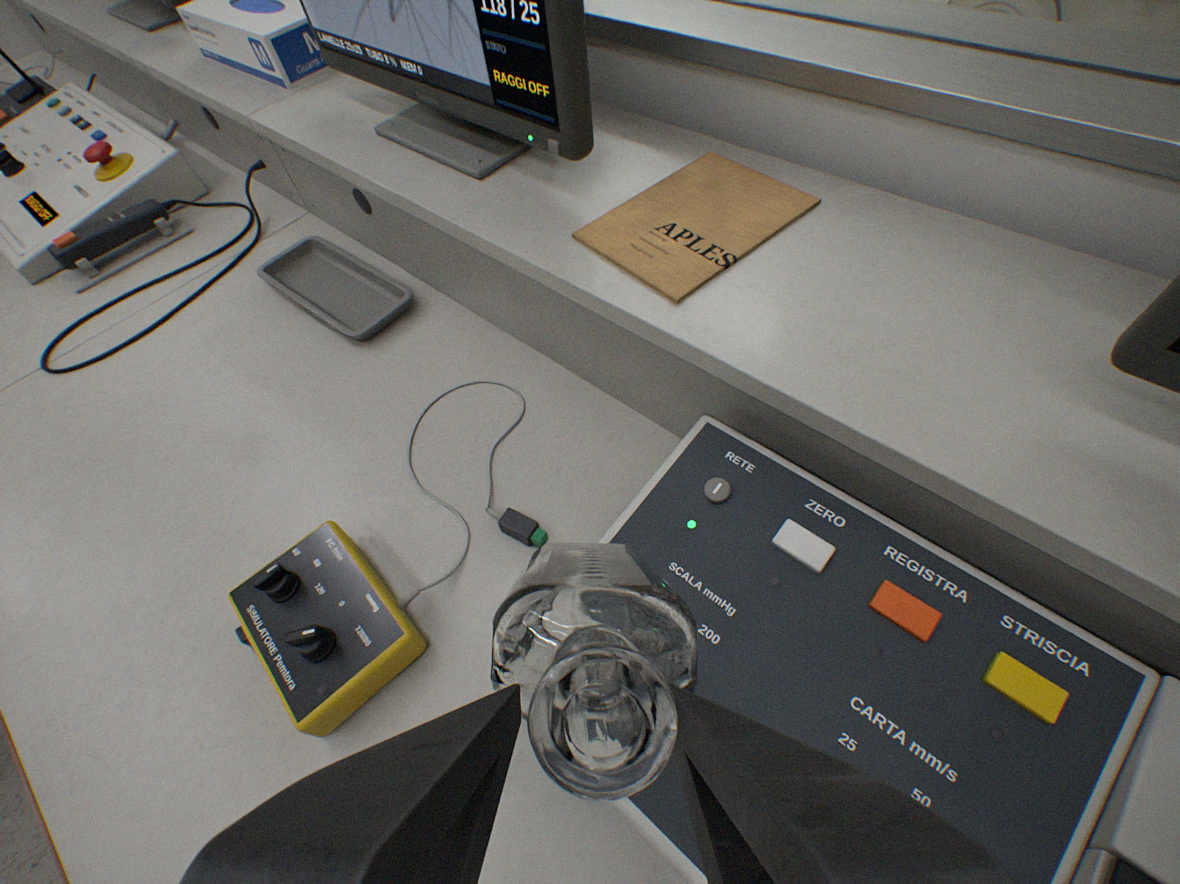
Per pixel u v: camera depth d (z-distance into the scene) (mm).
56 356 677
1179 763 268
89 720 424
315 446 558
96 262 777
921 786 288
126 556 504
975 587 326
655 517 384
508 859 351
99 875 366
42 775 404
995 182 451
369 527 498
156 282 744
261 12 733
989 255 424
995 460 324
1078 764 280
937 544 382
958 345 376
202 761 400
